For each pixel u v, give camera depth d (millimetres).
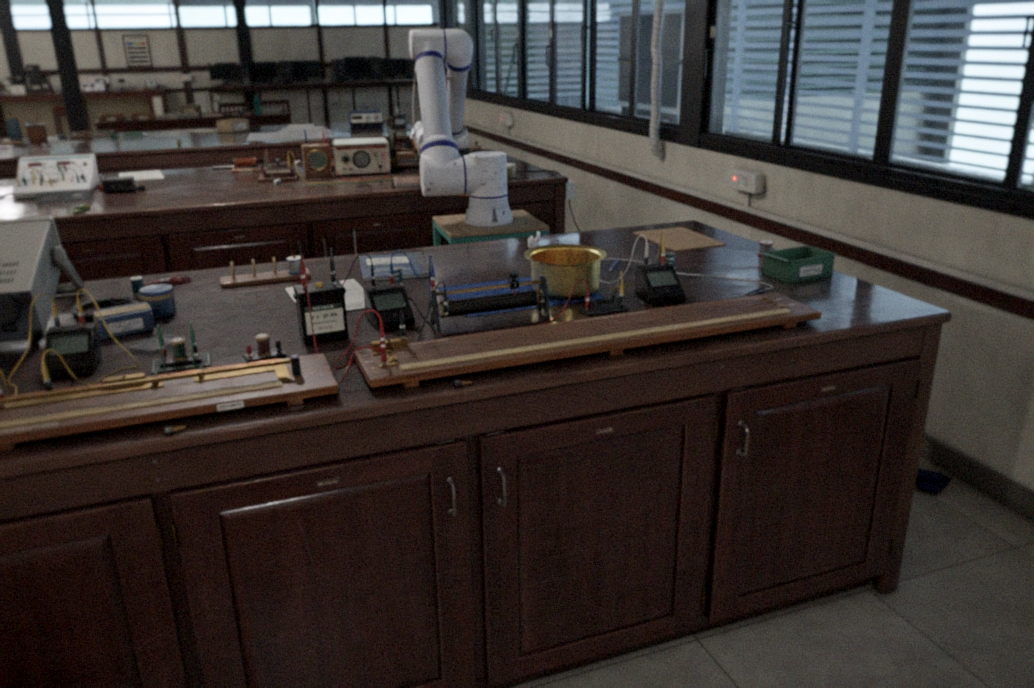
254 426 1632
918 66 9776
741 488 2147
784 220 3881
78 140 6219
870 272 3437
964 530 2819
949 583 2553
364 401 1724
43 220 2285
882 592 2503
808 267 2480
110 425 1591
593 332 2003
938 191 3056
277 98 13805
